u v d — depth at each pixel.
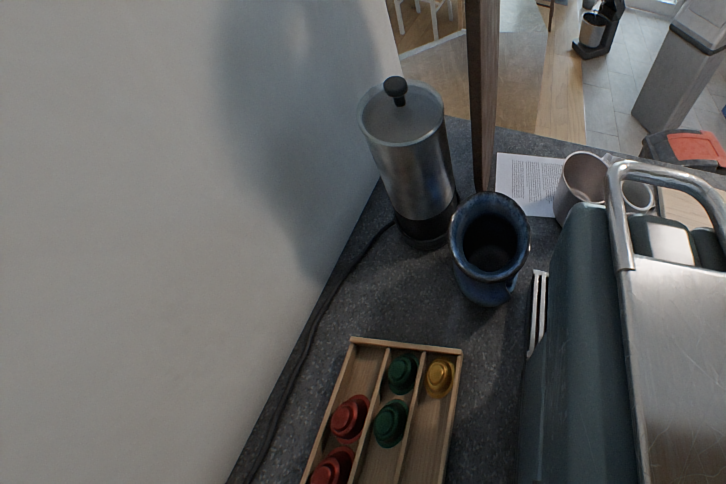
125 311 0.159
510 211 0.314
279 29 0.232
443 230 0.365
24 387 0.128
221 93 0.194
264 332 0.255
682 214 0.457
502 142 0.513
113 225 0.150
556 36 2.823
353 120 0.347
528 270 0.381
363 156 0.379
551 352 0.150
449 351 0.288
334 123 0.313
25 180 0.121
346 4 0.309
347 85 0.328
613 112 2.227
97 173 0.142
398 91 0.240
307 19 0.259
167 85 0.165
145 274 0.166
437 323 0.328
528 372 0.238
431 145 0.264
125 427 0.165
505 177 0.466
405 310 0.331
